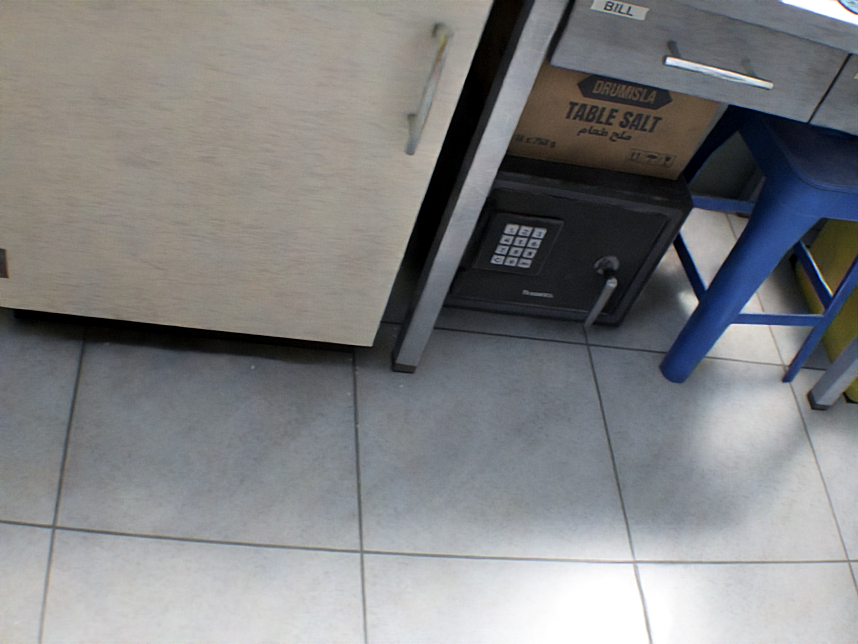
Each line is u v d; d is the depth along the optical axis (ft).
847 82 3.597
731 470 4.947
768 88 3.429
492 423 4.750
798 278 6.134
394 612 3.967
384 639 3.876
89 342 4.432
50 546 3.740
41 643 3.468
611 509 4.594
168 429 4.252
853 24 3.261
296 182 3.693
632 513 4.609
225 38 3.164
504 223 4.665
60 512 3.849
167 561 3.846
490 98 3.629
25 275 3.958
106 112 3.352
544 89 4.256
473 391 4.850
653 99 4.361
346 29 3.180
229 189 3.691
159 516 3.968
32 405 4.135
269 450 4.323
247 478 4.201
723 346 5.549
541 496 4.542
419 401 4.723
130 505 3.963
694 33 3.395
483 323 5.168
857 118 3.746
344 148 3.582
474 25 3.204
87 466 4.022
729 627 4.313
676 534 4.592
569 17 3.319
